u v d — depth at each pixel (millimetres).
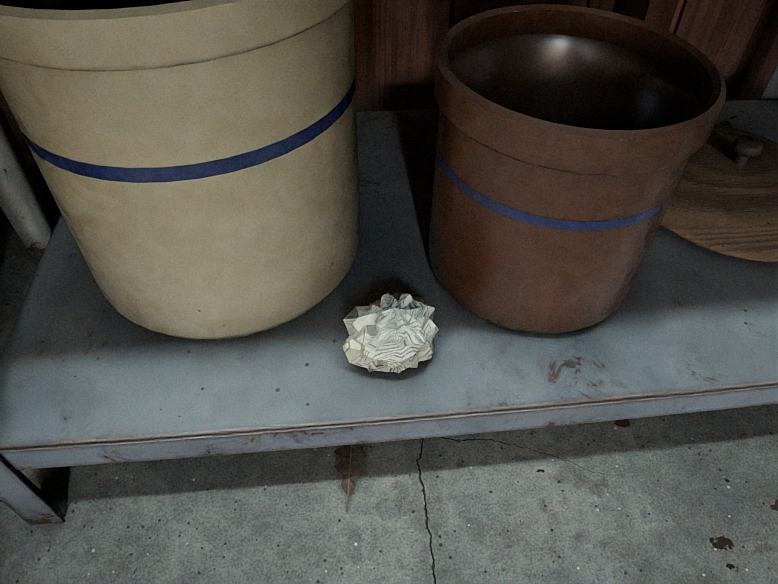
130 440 422
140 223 380
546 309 457
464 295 487
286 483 534
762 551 494
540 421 458
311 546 496
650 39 448
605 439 569
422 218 594
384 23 757
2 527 499
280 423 431
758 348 484
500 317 477
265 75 334
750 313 511
